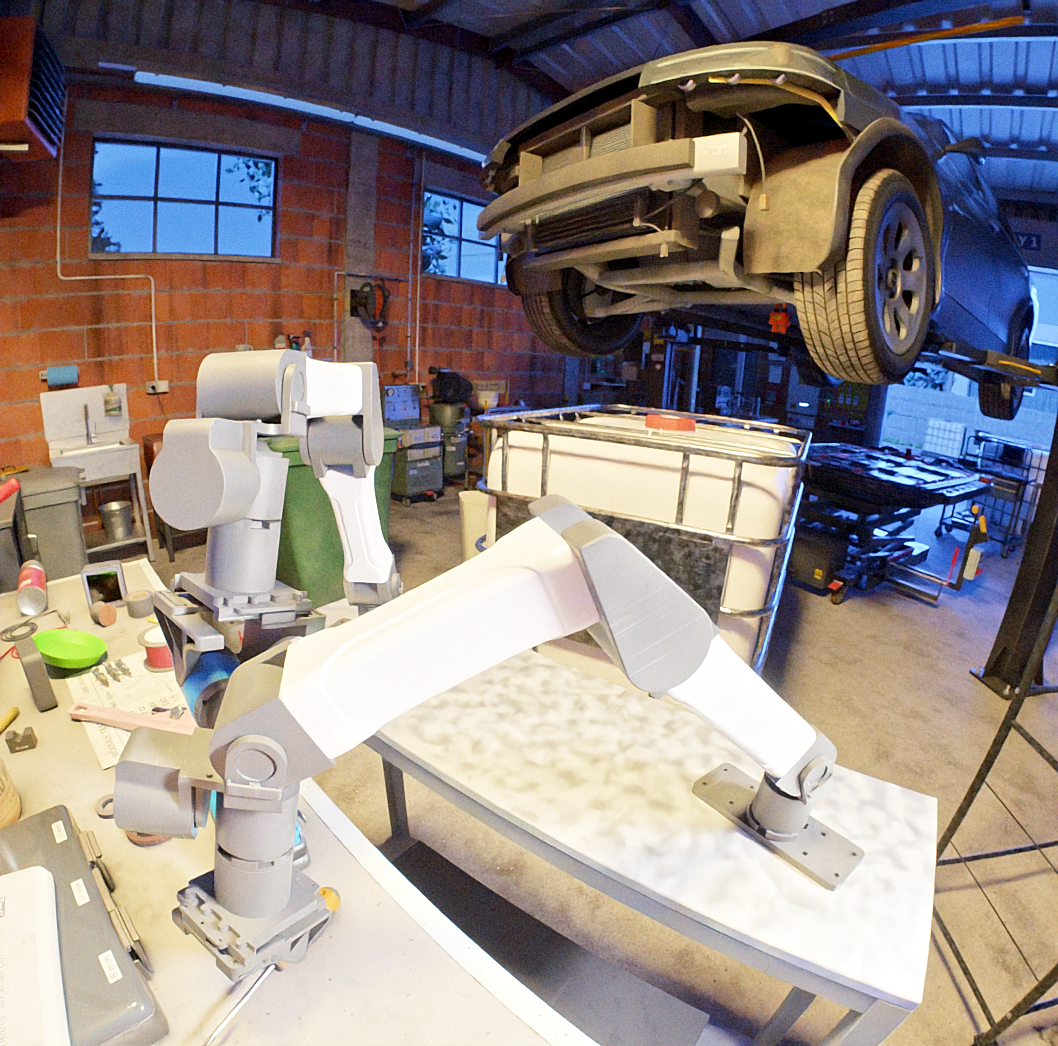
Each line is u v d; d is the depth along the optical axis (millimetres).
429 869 1097
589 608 309
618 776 605
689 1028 749
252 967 298
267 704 270
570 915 1304
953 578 3902
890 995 322
